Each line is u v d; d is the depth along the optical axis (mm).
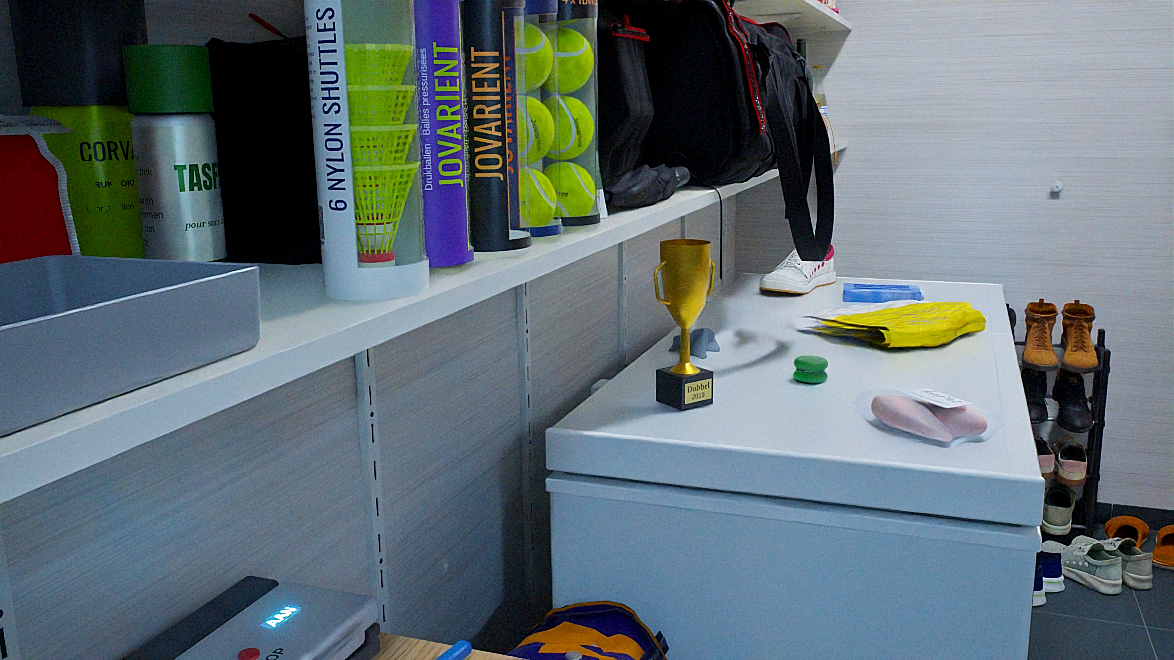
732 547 1333
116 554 910
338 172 665
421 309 681
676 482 1342
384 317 637
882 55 3127
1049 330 2966
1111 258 3024
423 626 1470
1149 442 3091
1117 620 2591
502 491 1708
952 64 3065
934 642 1266
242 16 1027
